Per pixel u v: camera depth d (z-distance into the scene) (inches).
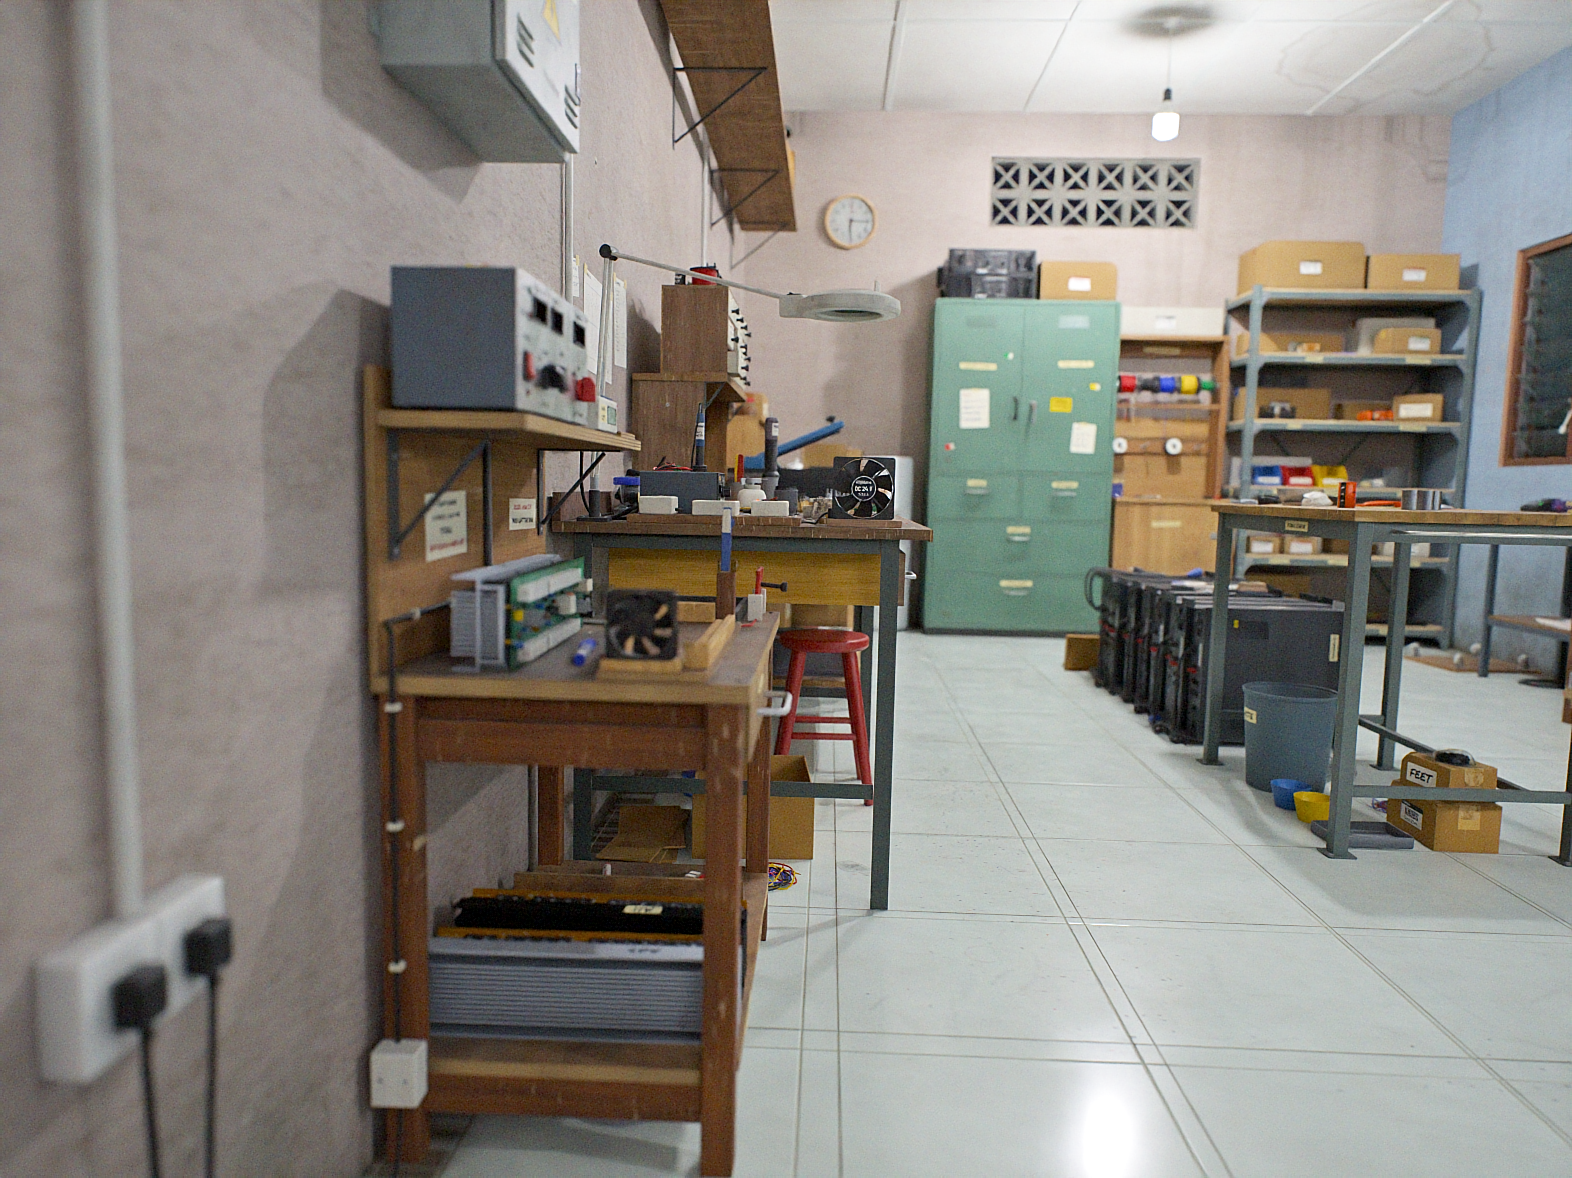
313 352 45.29
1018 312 239.75
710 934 51.30
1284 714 120.69
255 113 40.31
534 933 57.53
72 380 30.97
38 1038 30.12
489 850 71.15
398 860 51.61
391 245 52.96
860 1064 63.34
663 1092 52.67
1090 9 199.26
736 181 192.97
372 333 51.04
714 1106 52.19
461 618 52.36
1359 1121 58.63
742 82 145.41
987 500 244.34
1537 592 215.49
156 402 34.85
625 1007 54.76
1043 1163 54.38
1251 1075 63.05
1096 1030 67.93
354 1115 51.28
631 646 55.90
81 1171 32.22
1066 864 98.06
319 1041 47.47
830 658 129.26
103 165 30.89
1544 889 94.34
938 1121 57.80
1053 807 115.66
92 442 31.88
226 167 38.49
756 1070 62.44
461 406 49.47
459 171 62.21
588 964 55.25
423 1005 53.19
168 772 36.00
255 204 40.48
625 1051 54.10
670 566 89.14
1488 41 209.43
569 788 93.26
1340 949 80.89
